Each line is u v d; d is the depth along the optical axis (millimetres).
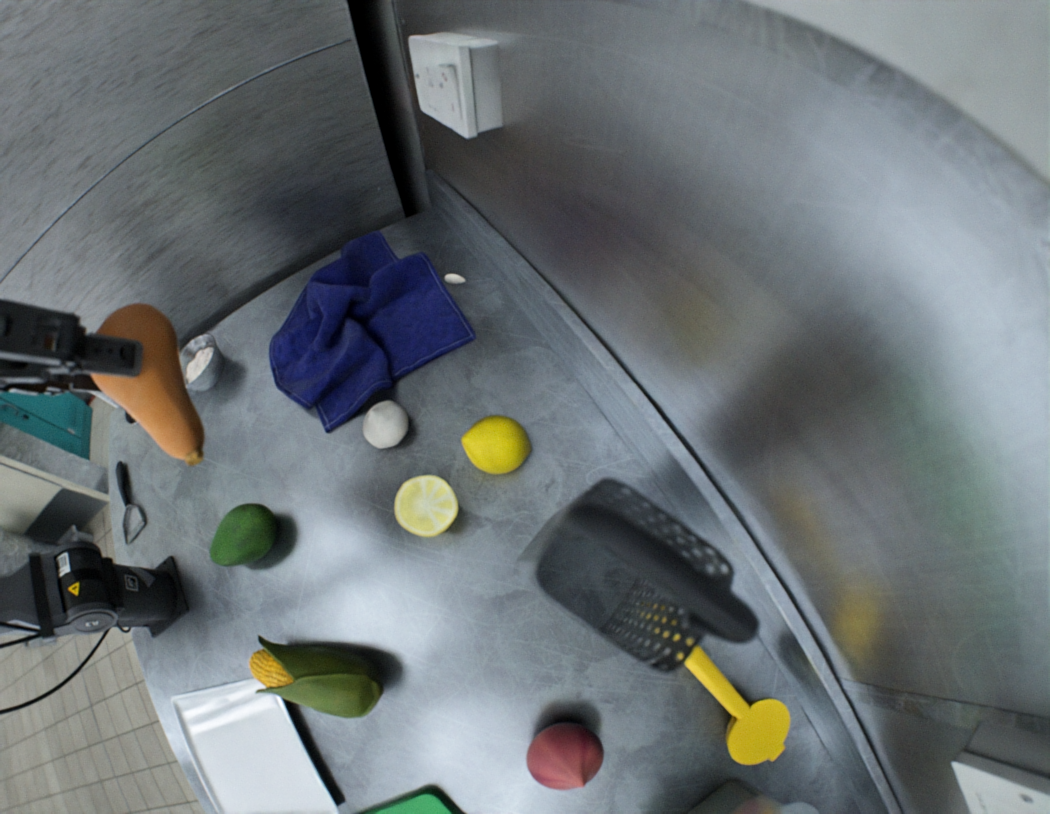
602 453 363
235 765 212
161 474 348
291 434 371
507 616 303
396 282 418
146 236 278
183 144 230
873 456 132
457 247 481
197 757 204
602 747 233
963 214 52
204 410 385
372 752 246
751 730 223
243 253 407
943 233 62
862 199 84
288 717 240
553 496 346
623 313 277
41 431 870
